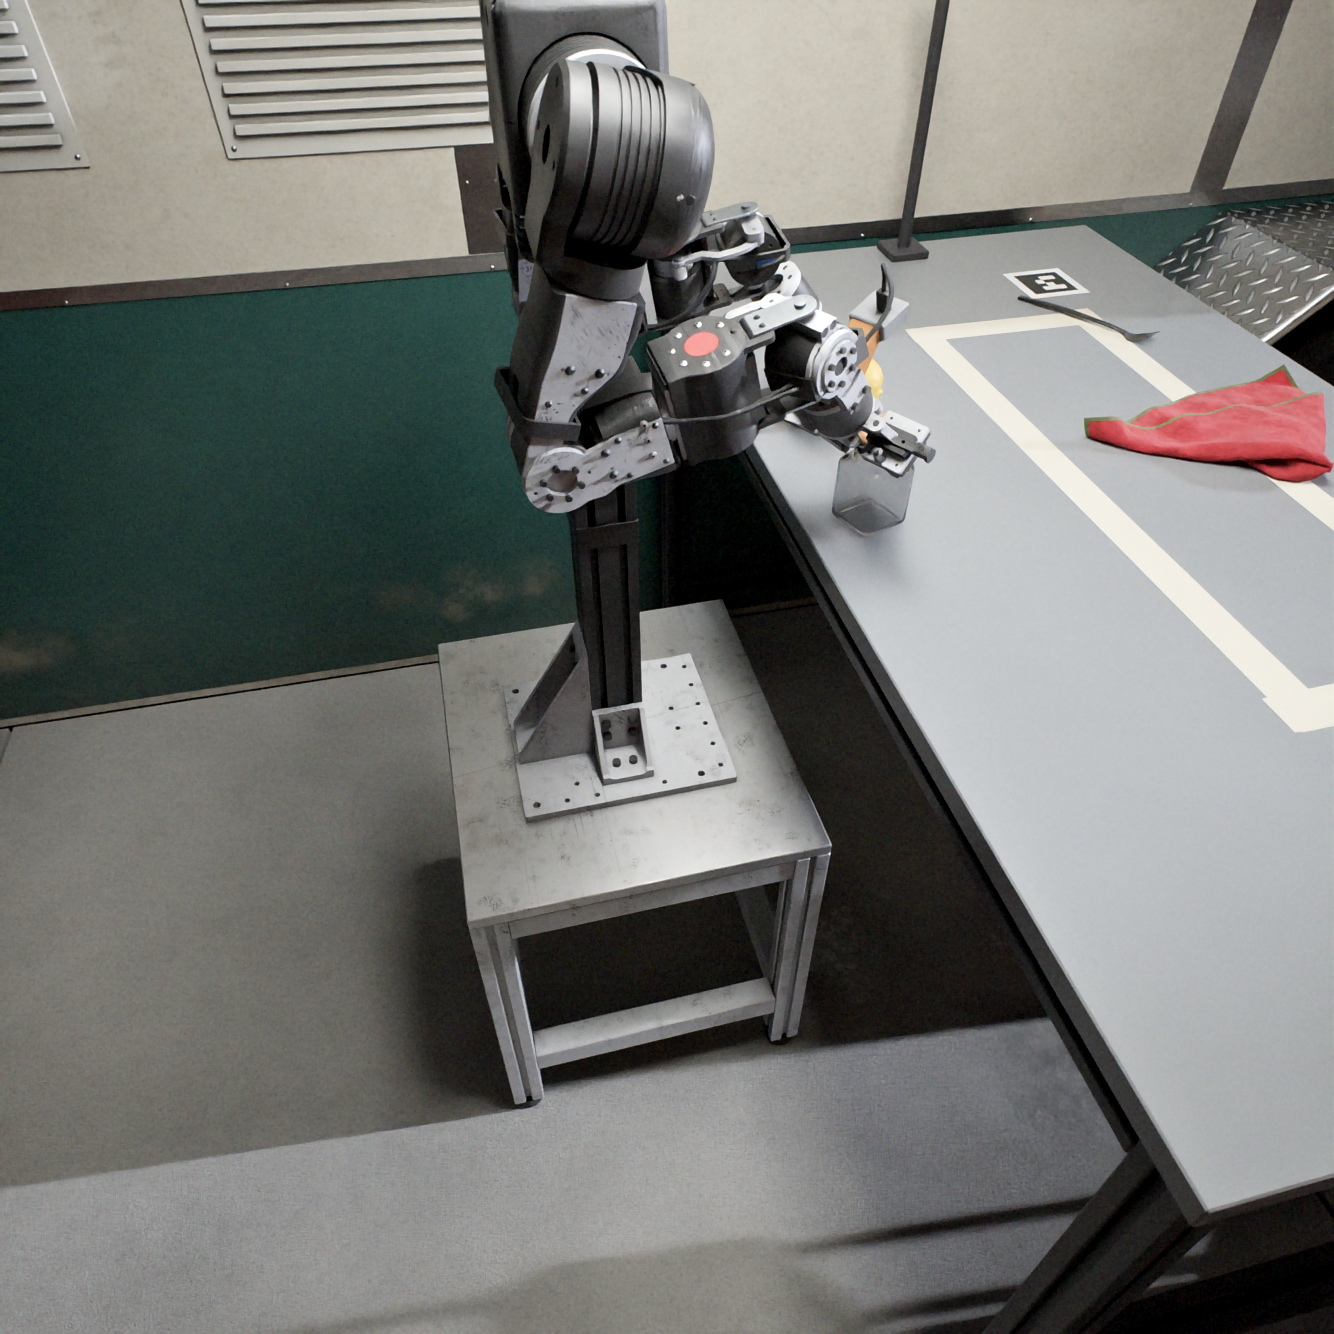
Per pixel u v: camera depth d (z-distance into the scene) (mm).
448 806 1729
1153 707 804
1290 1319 1177
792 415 907
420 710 1900
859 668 926
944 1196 1271
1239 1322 984
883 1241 1233
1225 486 1041
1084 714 798
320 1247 1227
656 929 1552
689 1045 1415
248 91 1273
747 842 1095
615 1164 1298
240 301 1451
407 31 1270
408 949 1526
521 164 692
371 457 1665
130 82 1249
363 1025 1436
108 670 1834
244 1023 1439
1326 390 1193
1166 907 667
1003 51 1463
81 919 1565
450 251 1472
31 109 1242
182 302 1434
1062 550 959
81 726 1868
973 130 1531
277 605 1822
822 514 1003
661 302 990
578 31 659
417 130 1352
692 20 1343
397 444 1660
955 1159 1304
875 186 1554
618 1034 1281
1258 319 1576
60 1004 1461
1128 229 1705
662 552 1814
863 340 762
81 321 1421
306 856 1652
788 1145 1315
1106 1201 651
